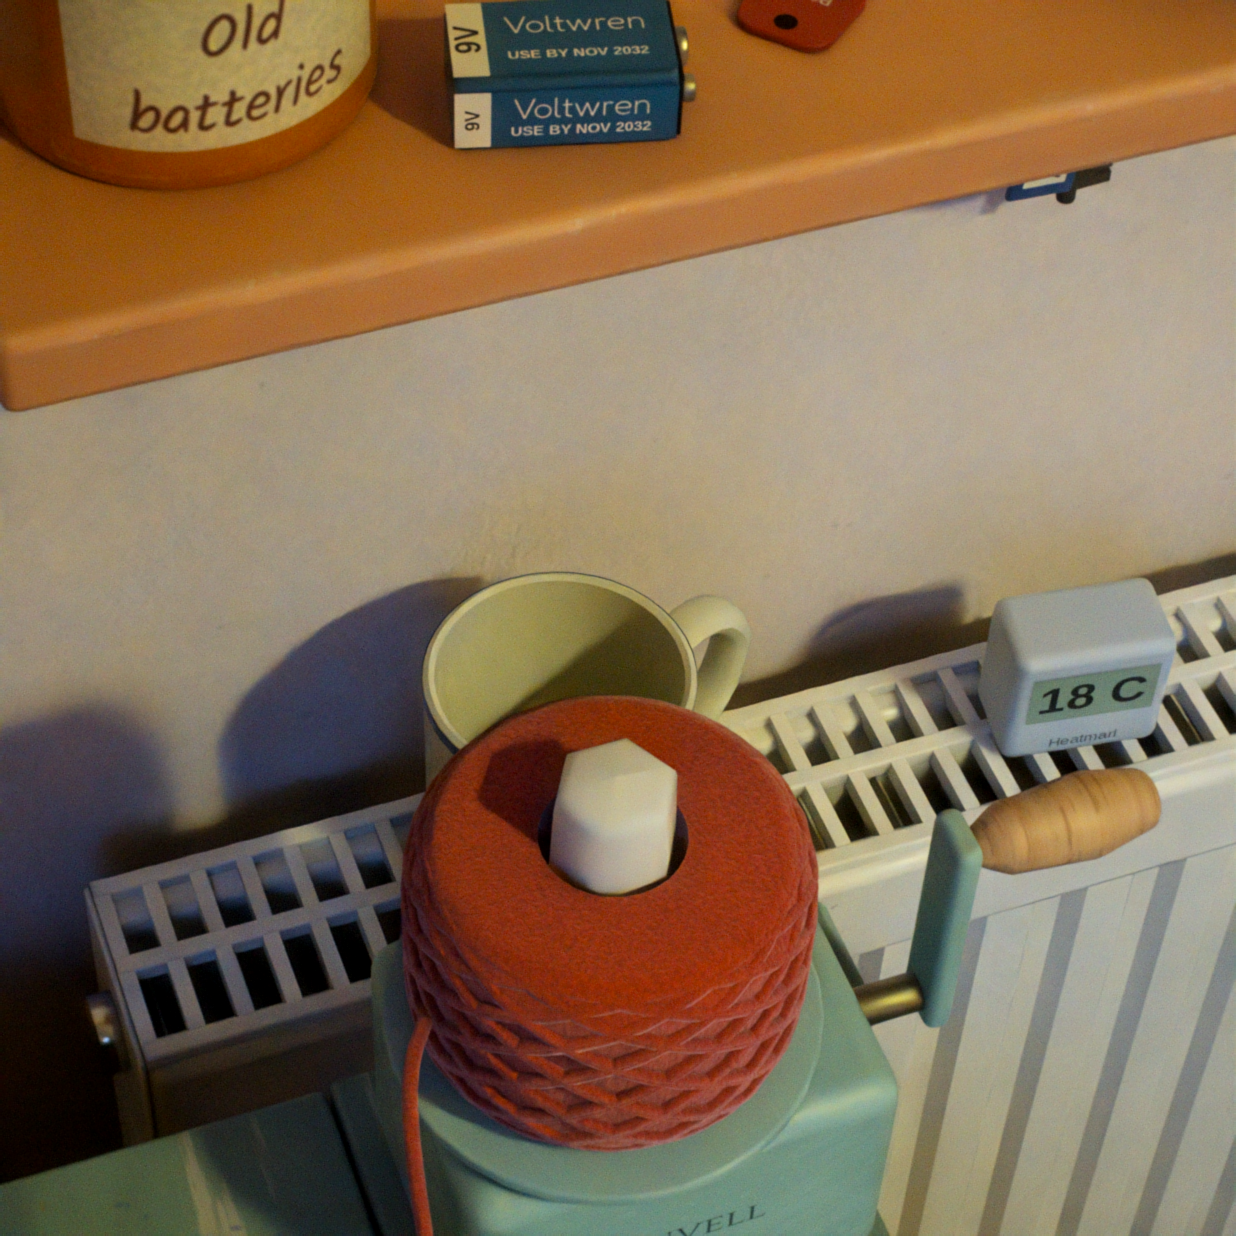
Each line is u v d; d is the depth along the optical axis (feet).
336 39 2.021
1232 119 2.203
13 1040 3.262
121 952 2.879
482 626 2.843
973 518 3.193
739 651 2.923
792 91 2.136
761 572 3.132
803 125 2.113
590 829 2.149
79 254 2.003
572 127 2.072
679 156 2.087
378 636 2.991
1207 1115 3.652
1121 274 2.991
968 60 2.165
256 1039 2.838
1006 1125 3.523
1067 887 3.137
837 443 3.025
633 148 2.091
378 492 2.840
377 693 3.054
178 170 2.027
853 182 2.112
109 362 1.988
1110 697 3.015
